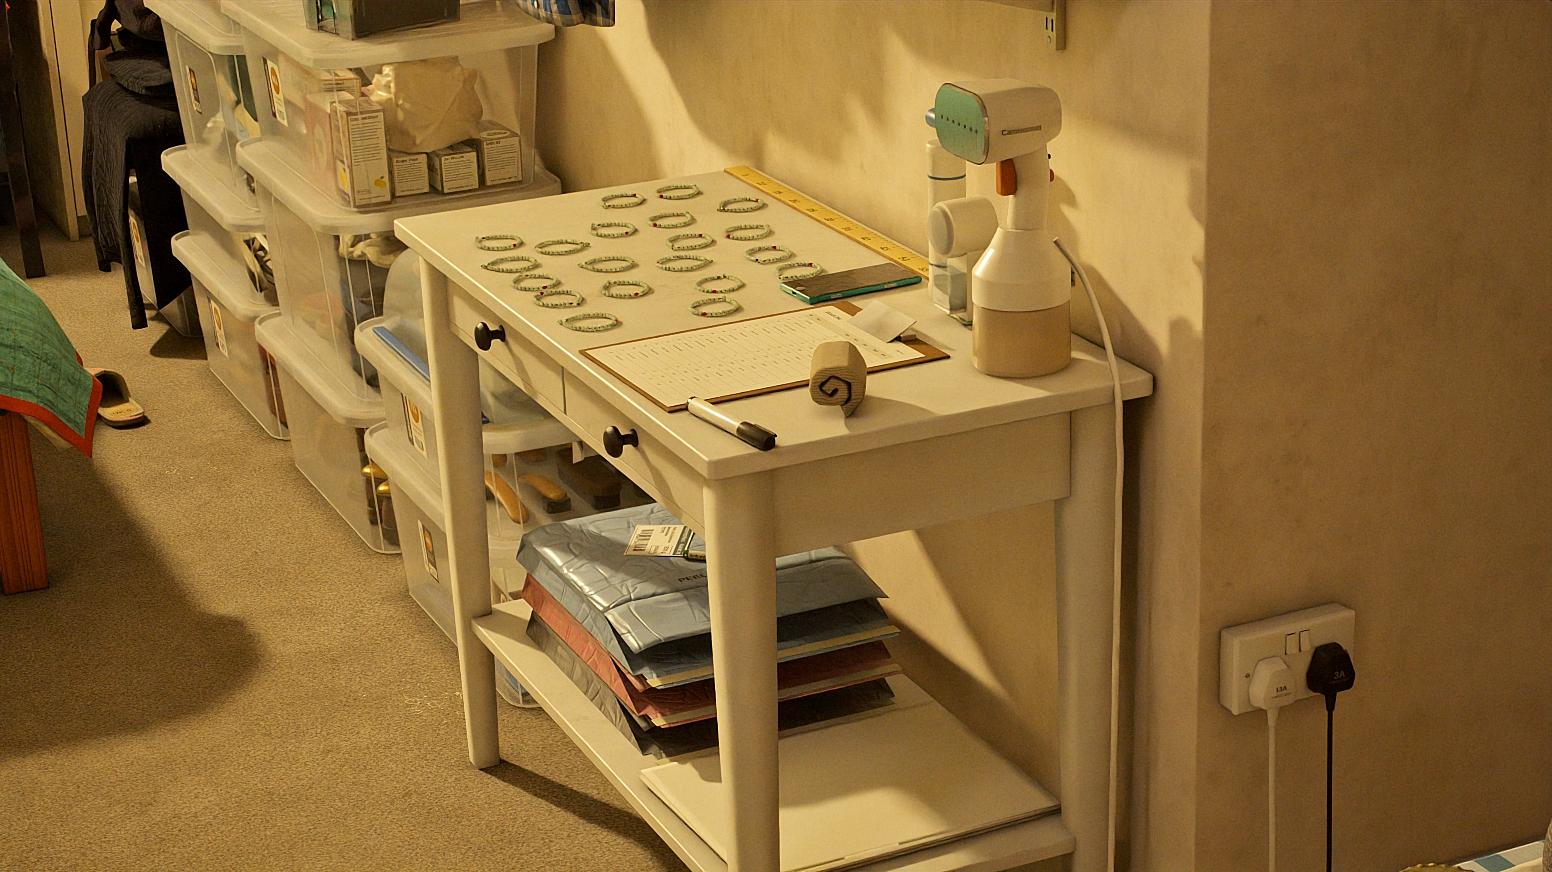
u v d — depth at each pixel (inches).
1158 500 113.18
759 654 108.58
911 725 128.47
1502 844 123.19
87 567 174.21
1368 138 108.39
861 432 106.35
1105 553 114.23
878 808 120.89
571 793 143.06
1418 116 109.10
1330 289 109.83
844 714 130.70
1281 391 110.32
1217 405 109.18
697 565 132.83
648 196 139.96
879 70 129.68
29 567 170.27
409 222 136.86
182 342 217.26
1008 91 107.72
